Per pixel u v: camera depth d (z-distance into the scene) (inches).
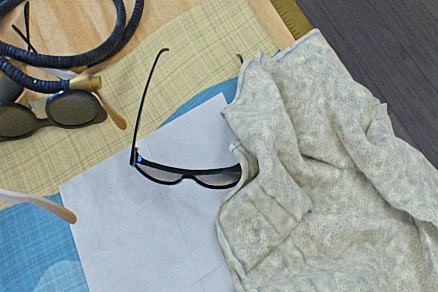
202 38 21.87
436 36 65.44
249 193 16.89
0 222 18.51
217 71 21.22
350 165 18.72
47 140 19.85
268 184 16.43
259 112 17.72
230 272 17.71
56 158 19.56
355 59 63.91
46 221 18.57
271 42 21.80
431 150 58.98
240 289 17.27
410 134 59.78
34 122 19.03
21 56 18.90
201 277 17.79
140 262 17.98
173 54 21.52
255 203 16.91
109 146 19.79
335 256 17.30
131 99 20.64
